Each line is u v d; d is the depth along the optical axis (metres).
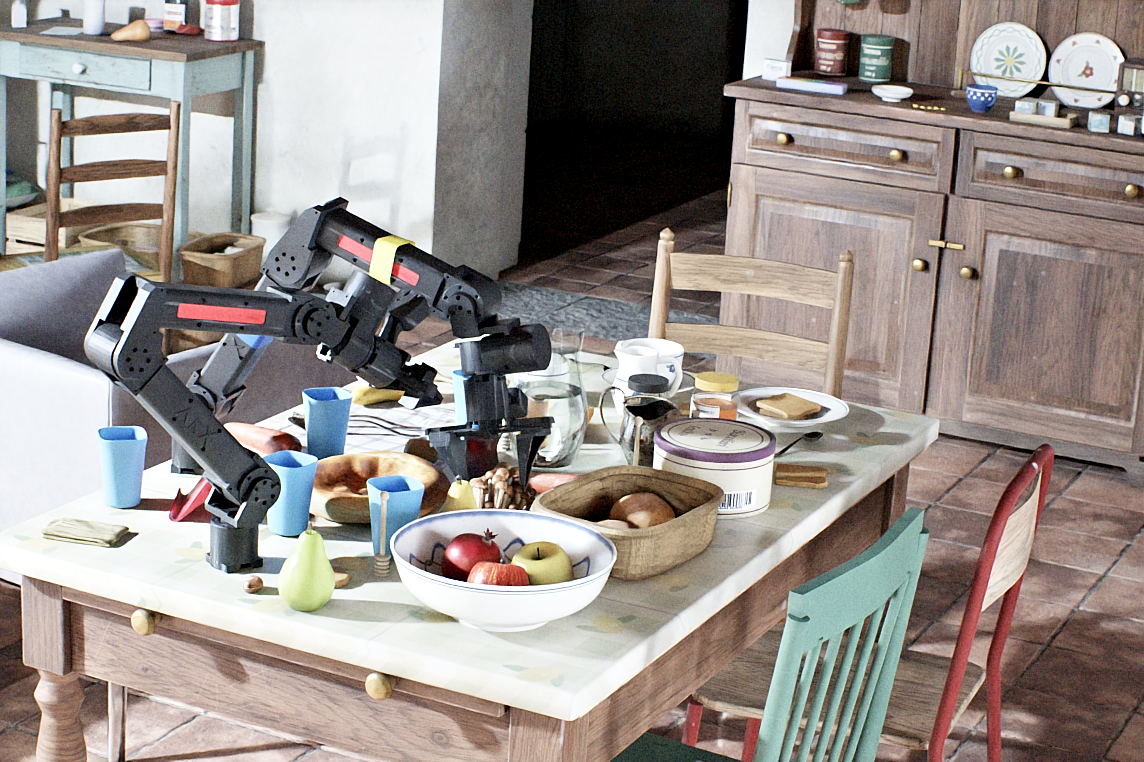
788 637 2.623
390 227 7.277
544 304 7.385
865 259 6.079
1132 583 5.219
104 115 5.895
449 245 7.329
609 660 2.678
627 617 2.809
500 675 2.619
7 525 4.018
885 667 2.988
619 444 3.347
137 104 7.611
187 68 7.013
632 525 2.985
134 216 6.046
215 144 7.506
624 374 3.594
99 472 3.857
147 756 4.083
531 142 10.154
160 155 7.616
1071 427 5.927
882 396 6.146
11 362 3.940
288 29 7.278
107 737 4.146
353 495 3.062
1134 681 4.664
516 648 2.696
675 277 4.342
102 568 2.860
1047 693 4.593
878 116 5.958
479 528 2.897
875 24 6.391
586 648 2.708
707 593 2.903
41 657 2.985
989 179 5.882
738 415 3.654
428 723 2.745
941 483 5.850
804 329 6.204
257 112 7.403
